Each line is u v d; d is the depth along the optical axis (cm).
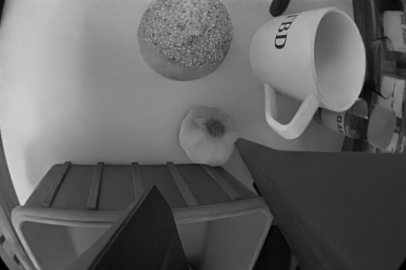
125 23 14.6
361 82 13.9
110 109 16.0
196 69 14.8
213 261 21.1
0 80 11.4
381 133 14.4
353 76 14.7
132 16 14.6
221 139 16.1
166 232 6.0
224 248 18.9
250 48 18.4
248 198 13.7
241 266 15.9
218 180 15.7
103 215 9.6
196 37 13.4
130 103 16.5
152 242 5.1
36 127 14.0
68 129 15.1
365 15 19.4
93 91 15.2
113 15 14.0
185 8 12.6
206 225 22.0
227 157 16.2
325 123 21.9
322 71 18.1
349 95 14.5
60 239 13.9
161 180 15.2
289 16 13.9
